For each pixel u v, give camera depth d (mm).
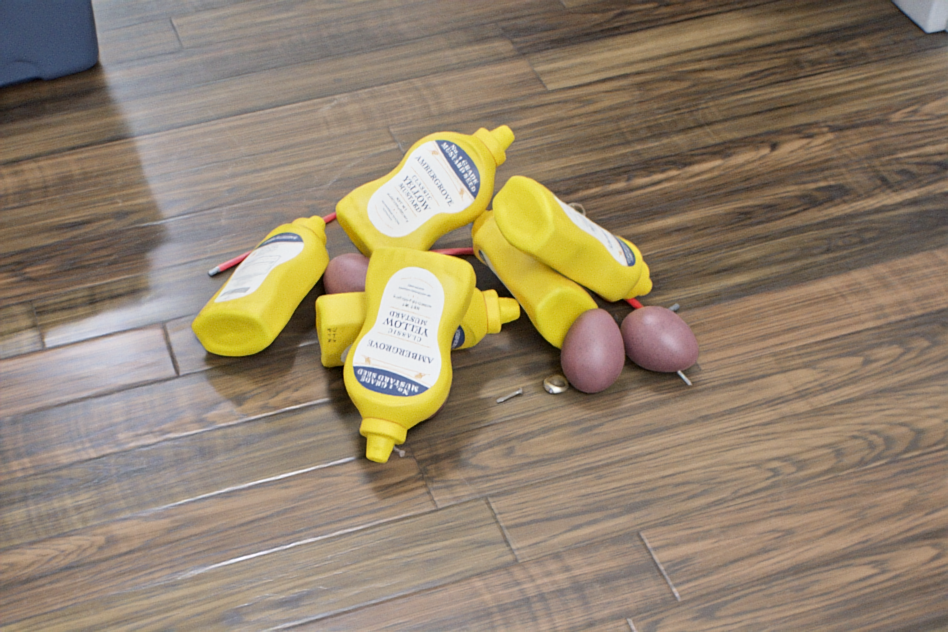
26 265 1577
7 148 1724
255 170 1674
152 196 1649
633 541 1285
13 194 1663
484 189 1481
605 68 1784
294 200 1633
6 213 1640
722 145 1669
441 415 1399
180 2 1930
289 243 1481
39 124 1754
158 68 1825
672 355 1386
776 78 1754
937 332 1447
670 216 1587
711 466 1340
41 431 1407
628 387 1413
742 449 1353
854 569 1254
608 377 1381
